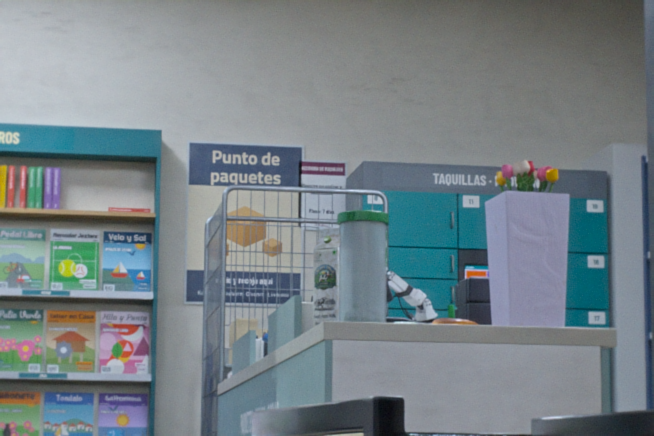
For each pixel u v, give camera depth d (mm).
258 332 5882
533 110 7395
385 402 1511
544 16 7473
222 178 7107
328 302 3828
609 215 6991
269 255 7089
